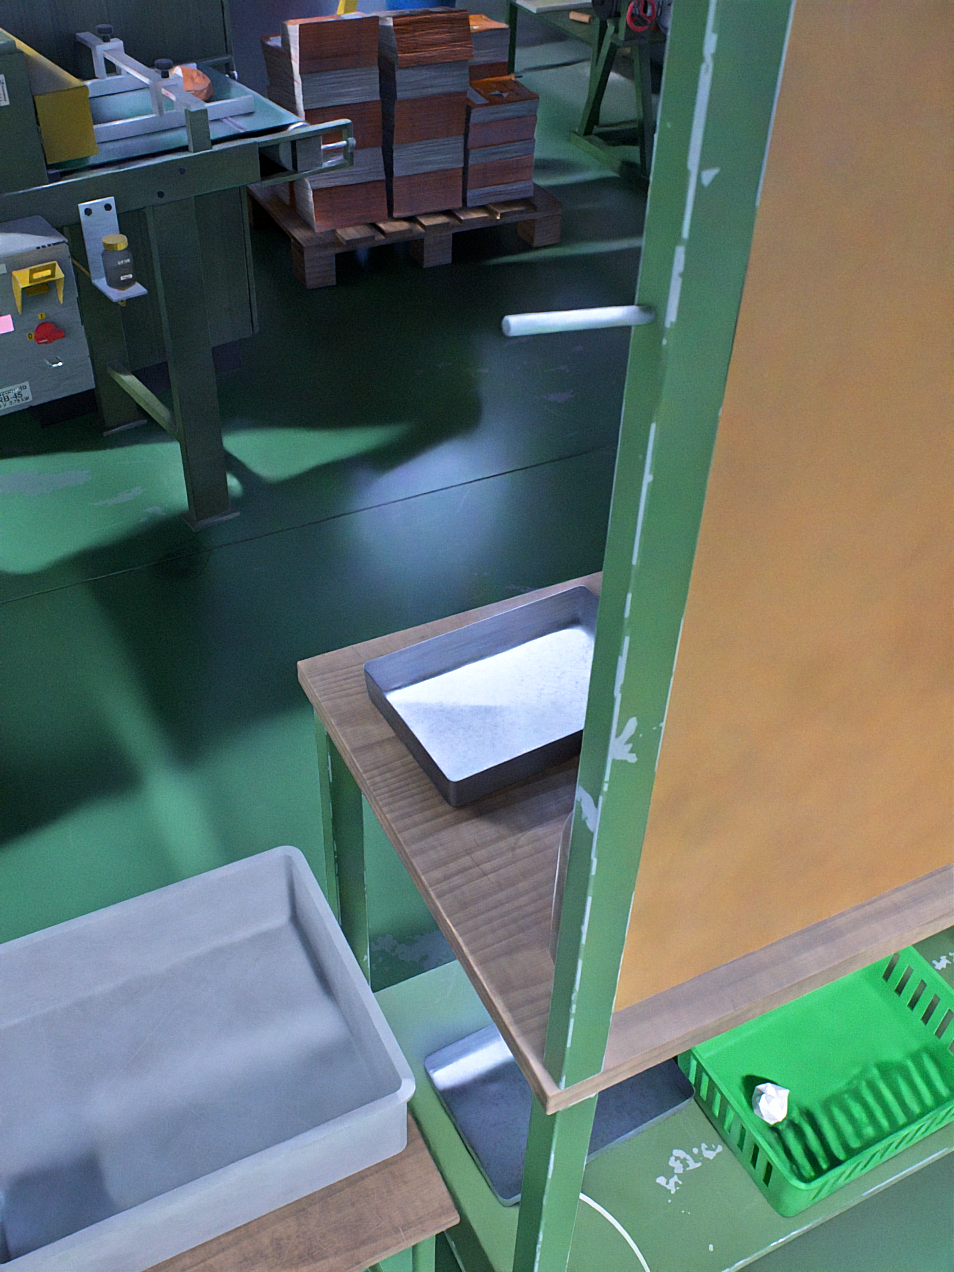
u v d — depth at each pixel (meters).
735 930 0.986
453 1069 1.711
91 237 2.385
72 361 2.356
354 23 3.542
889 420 0.691
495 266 4.043
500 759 1.262
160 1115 1.194
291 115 2.595
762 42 0.494
